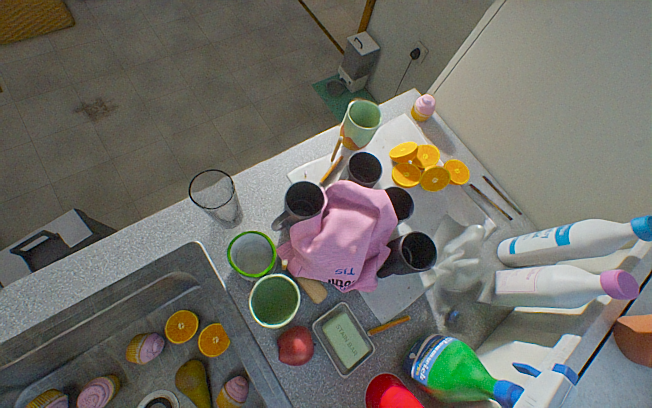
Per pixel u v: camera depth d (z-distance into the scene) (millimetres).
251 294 397
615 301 407
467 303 564
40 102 1485
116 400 541
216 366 590
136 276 471
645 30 378
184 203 534
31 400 519
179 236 511
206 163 1530
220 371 588
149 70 1678
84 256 472
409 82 1588
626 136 448
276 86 1807
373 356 497
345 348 459
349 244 458
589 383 356
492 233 634
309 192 534
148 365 570
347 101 1865
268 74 1831
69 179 1371
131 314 541
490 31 537
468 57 598
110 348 569
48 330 425
